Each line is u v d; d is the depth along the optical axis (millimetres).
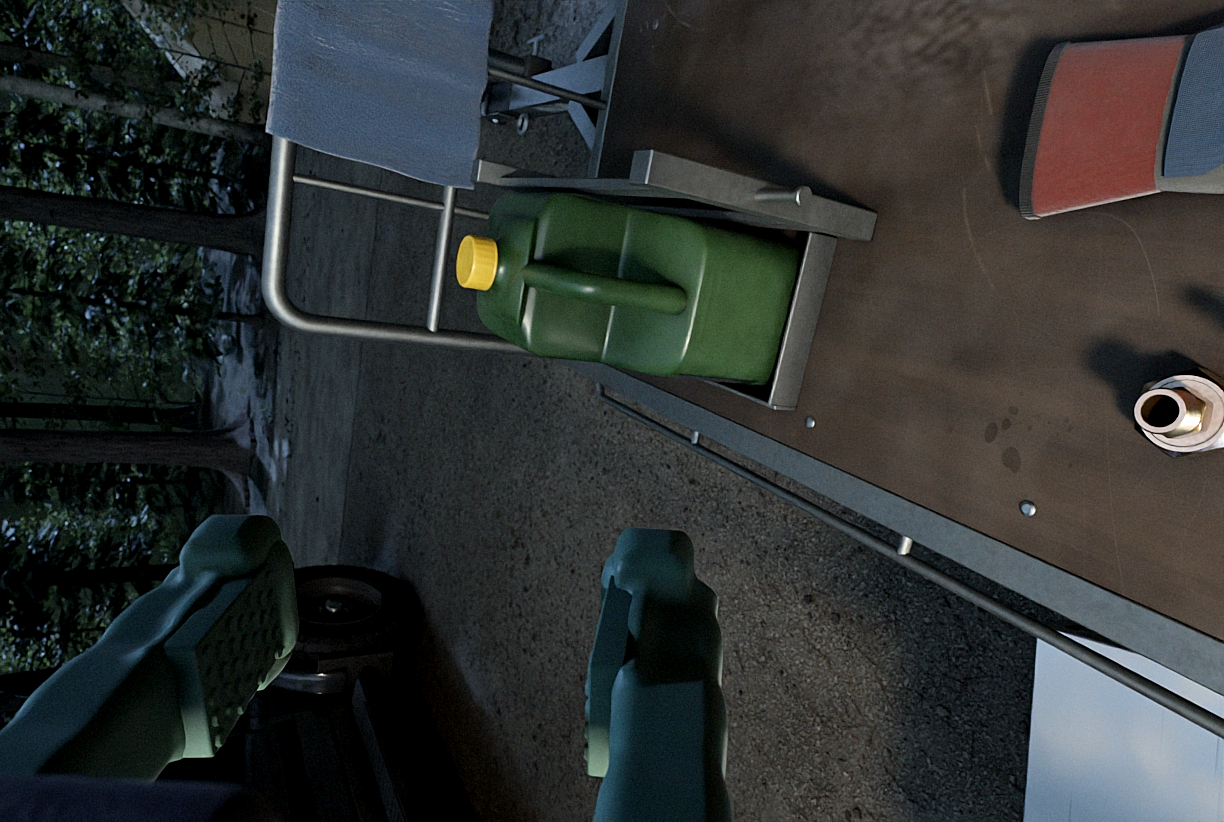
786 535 1540
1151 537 441
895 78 617
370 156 904
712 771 95
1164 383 422
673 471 1898
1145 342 448
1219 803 528
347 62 869
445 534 3437
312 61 848
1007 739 1119
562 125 2560
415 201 958
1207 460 419
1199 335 425
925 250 585
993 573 523
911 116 602
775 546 1566
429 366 3780
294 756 2713
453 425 3403
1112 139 441
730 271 630
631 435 2074
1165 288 440
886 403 610
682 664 117
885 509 605
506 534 2812
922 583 1257
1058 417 491
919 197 592
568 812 2293
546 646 2479
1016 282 520
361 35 853
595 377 1035
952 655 1203
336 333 951
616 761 97
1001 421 524
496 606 2868
